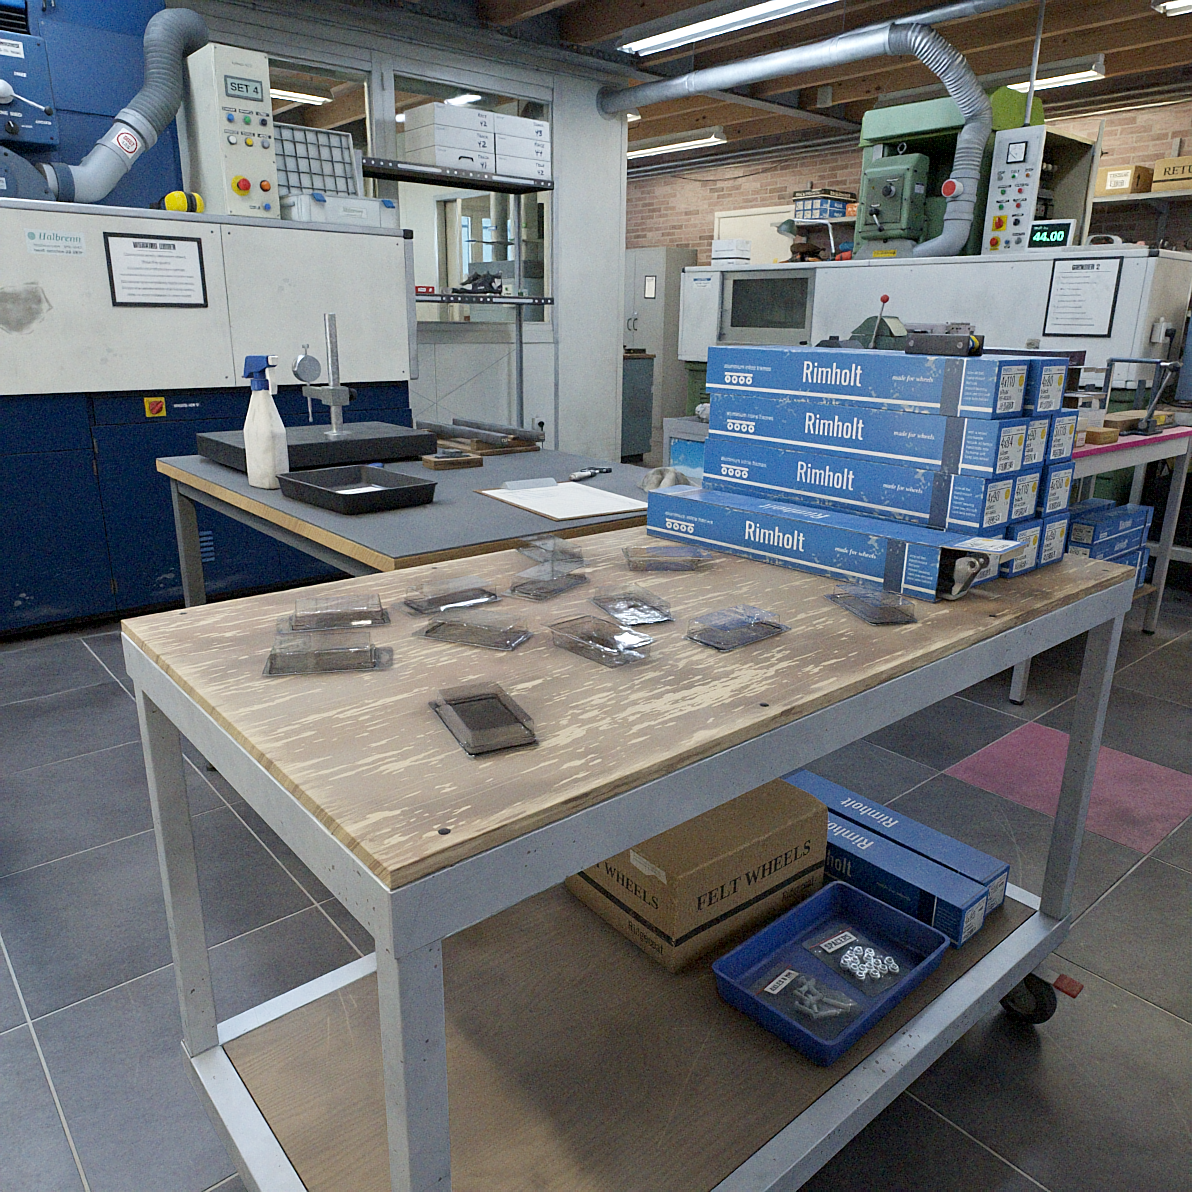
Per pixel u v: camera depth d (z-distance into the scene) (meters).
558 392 5.908
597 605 1.129
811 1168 1.100
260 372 1.756
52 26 3.384
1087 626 1.280
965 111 4.663
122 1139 1.307
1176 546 4.071
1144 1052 1.491
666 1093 1.164
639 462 7.417
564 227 6.242
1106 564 1.371
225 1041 1.235
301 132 3.793
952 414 1.209
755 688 0.892
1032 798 2.280
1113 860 2.023
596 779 0.712
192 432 3.406
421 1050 0.649
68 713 2.673
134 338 3.179
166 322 3.233
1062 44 5.732
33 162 3.202
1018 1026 1.542
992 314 4.420
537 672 0.924
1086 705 1.414
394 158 5.350
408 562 1.329
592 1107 1.141
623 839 0.734
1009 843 2.082
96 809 2.165
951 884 1.477
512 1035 1.253
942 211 4.977
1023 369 1.197
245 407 3.522
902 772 2.401
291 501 1.682
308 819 0.688
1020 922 1.506
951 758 2.483
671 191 9.533
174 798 1.112
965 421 1.198
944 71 4.554
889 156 5.256
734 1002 1.301
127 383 3.197
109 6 3.487
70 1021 1.521
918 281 4.677
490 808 0.668
